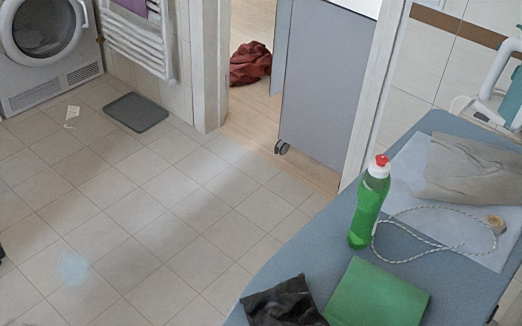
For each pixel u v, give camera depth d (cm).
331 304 89.5
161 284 197.4
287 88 231.1
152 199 230.1
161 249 209.7
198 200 230.8
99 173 241.1
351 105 210.5
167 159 250.3
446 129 129.0
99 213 222.8
